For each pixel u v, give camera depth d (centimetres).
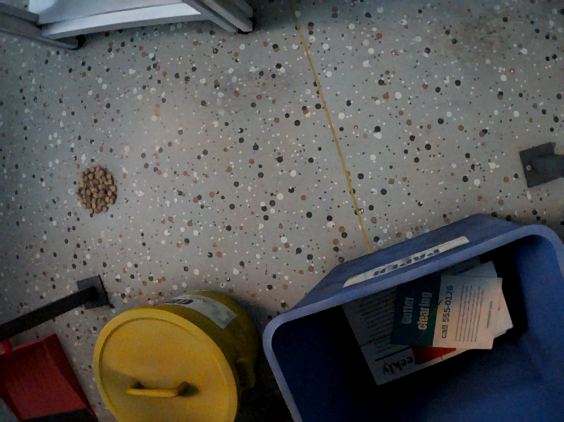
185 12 69.8
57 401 98.6
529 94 72.4
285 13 80.3
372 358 71.0
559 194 72.7
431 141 77.0
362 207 80.4
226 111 84.1
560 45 70.2
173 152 86.9
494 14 72.4
